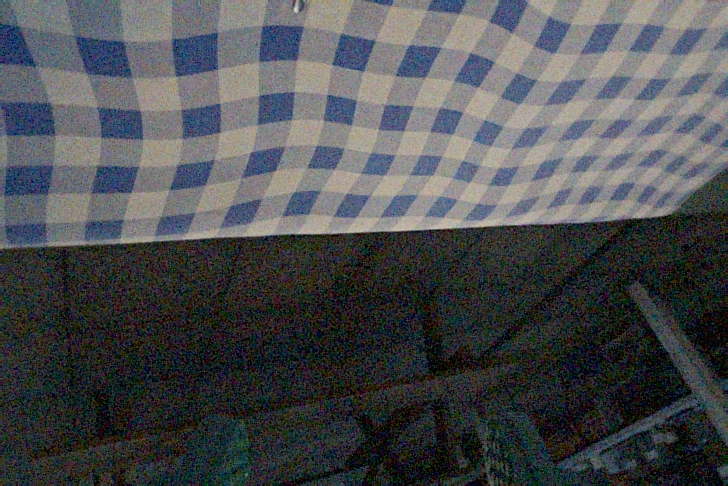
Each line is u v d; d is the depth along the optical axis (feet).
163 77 1.094
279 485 9.558
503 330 11.223
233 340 7.659
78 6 0.930
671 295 13.234
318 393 10.655
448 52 1.286
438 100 1.408
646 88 1.661
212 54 1.088
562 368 15.063
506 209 1.931
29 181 1.187
